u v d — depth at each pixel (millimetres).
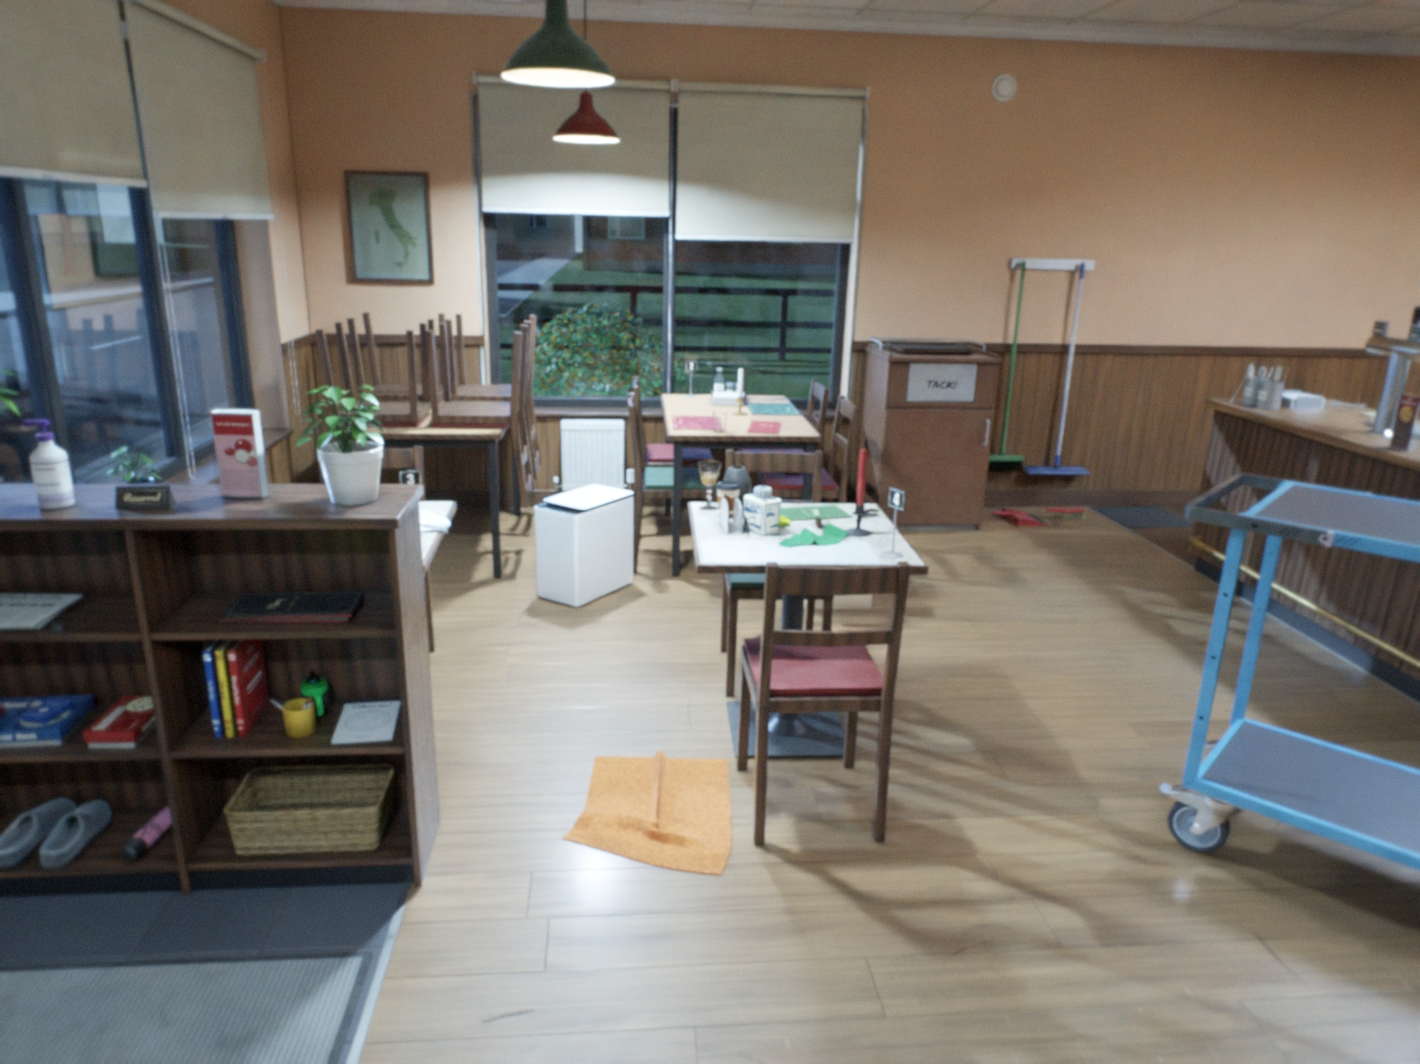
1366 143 5943
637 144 5546
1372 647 3993
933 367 5572
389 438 4613
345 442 2350
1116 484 6467
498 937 2443
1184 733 3535
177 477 4287
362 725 2585
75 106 3165
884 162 5729
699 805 3014
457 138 5487
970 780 3197
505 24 5337
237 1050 2086
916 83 5614
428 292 5721
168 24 3847
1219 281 6120
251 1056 2072
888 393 5590
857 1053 2125
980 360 5559
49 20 3027
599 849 2795
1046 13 5276
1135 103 5754
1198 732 2723
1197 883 2713
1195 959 2427
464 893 2599
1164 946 2469
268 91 5056
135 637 2346
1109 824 2976
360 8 5240
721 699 3704
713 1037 2157
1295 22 5343
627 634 4271
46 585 2568
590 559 4551
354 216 5547
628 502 4720
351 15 5259
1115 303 6103
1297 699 3820
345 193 5521
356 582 2640
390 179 5505
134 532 2274
